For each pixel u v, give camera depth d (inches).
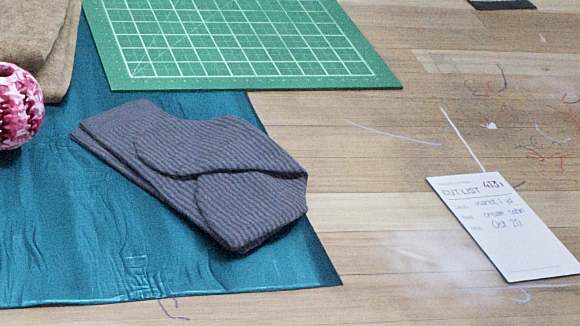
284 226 23.58
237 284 21.96
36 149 25.06
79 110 26.81
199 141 25.15
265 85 29.12
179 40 30.64
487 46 33.67
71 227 22.75
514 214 25.69
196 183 24.01
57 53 28.31
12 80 22.99
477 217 25.35
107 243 22.45
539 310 22.74
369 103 29.38
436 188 26.07
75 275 21.46
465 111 29.80
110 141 25.19
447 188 26.20
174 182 24.02
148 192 24.25
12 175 24.04
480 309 22.47
